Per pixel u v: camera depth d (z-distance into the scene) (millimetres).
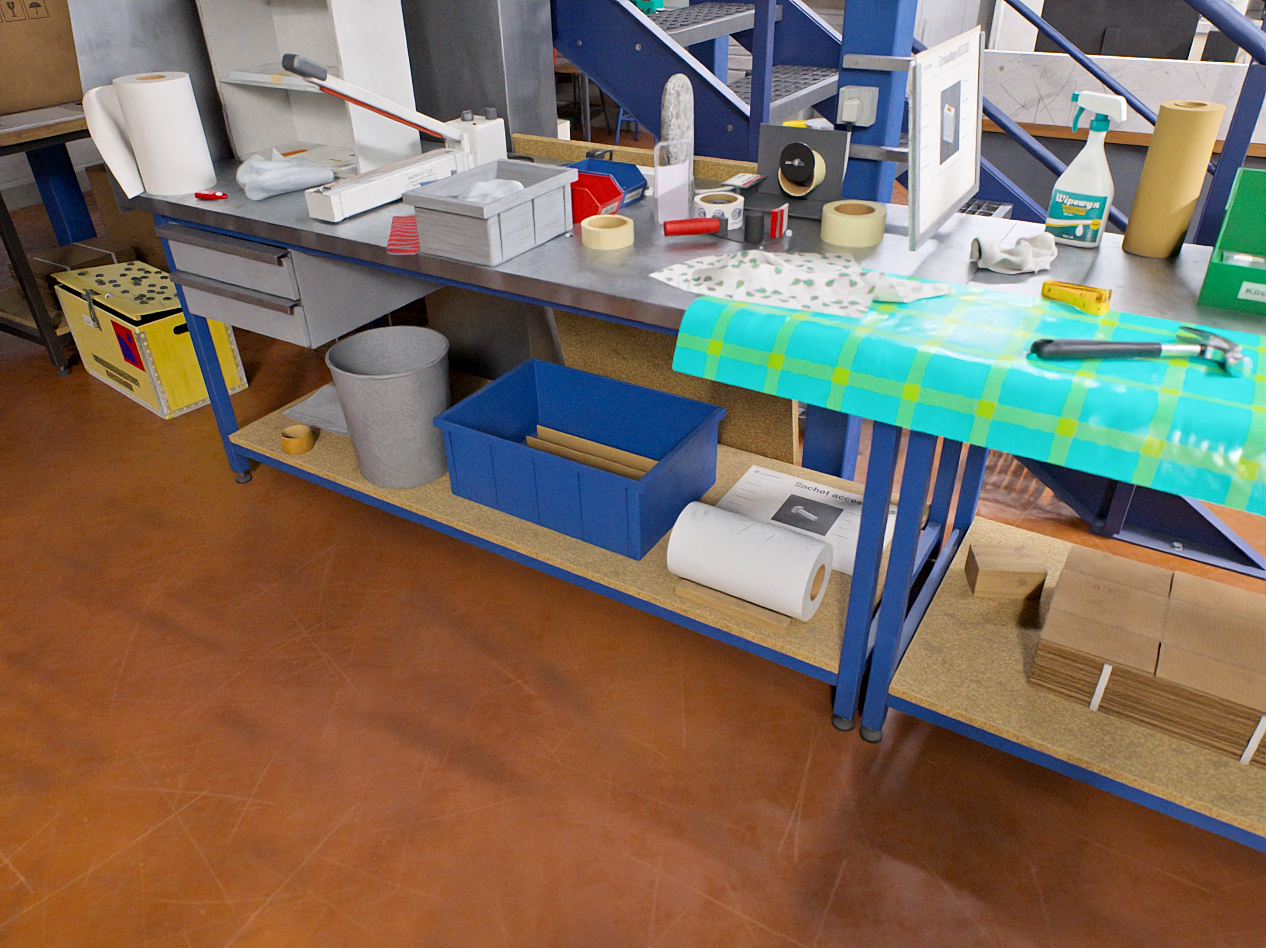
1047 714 1679
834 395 1404
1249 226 1667
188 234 2213
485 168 1896
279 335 2248
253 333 3664
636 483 1963
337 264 2224
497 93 2449
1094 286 1576
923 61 1533
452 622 2180
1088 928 1510
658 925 1531
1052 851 1632
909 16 1885
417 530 2500
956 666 1787
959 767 1791
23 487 2728
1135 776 1559
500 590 2277
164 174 2167
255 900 1585
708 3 3238
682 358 1525
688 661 2053
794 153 1912
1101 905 1544
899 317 1478
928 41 4928
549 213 1820
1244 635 1666
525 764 1820
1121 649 1646
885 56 1876
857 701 1853
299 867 1637
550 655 2079
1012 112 3204
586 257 1756
